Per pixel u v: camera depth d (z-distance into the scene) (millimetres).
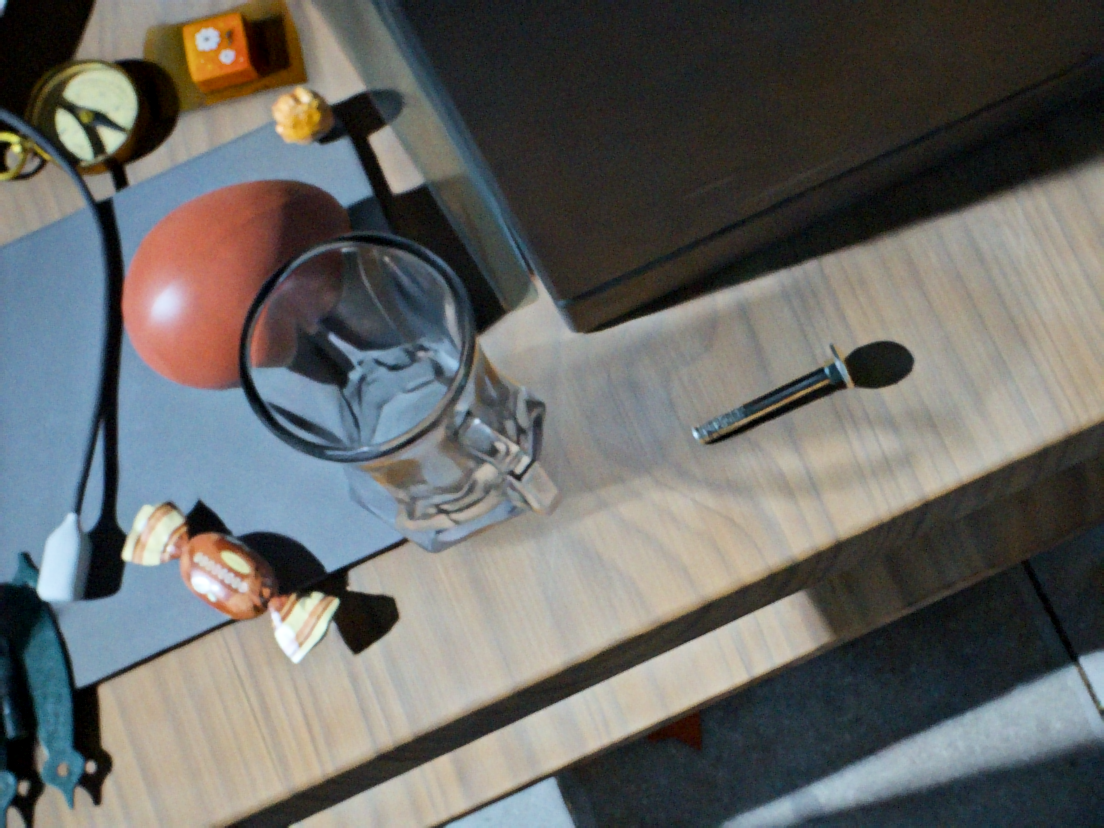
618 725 1182
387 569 626
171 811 615
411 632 620
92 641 626
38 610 629
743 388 627
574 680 630
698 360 631
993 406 617
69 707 620
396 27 450
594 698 1187
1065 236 627
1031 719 1439
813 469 618
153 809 616
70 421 644
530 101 495
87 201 657
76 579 621
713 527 618
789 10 508
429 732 615
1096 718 1433
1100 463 1187
